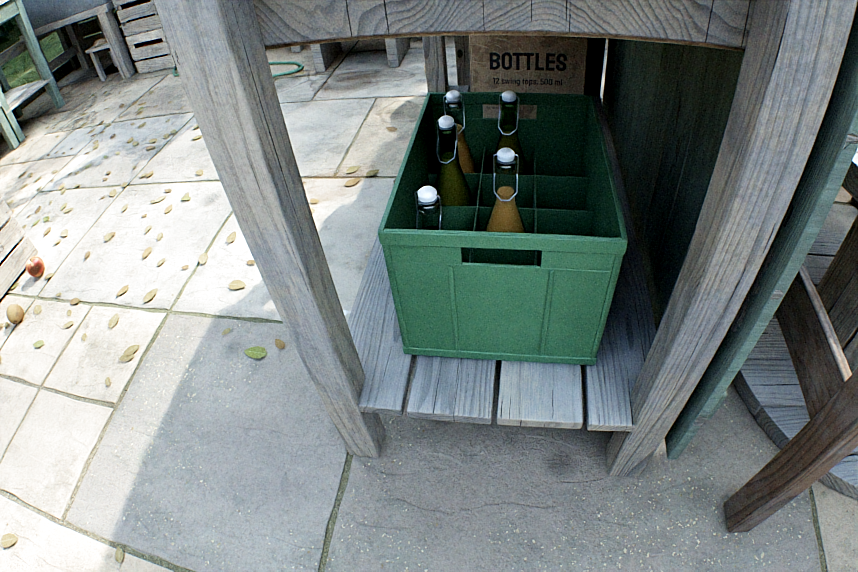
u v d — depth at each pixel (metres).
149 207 1.571
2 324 1.220
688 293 0.492
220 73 0.368
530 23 0.364
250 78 0.389
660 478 0.802
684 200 0.725
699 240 0.464
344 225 1.382
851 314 0.771
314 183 1.550
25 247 1.391
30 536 0.767
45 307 1.263
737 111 0.364
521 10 0.357
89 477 0.874
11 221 1.321
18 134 2.281
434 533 0.780
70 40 3.104
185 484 0.864
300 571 0.743
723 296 0.464
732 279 0.446
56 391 1.044
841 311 0.801
